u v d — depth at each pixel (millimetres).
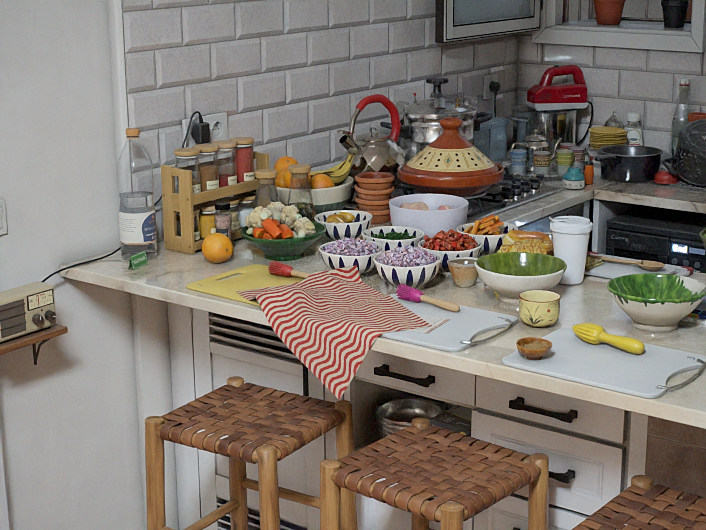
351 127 3625
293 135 3668
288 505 3247
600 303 2721
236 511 3153
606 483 2650
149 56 3169
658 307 2464
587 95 4487
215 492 3408
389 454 2651
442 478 2534
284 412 2885
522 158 4046
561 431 2704
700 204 3663
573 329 2459
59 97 3005
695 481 2521
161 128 3249
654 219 3914
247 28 3440
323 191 3419
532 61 4587
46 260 3049
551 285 2685
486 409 2824
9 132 2904
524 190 3747
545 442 2722
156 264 3072
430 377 2865
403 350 2479
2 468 2973
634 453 2593
